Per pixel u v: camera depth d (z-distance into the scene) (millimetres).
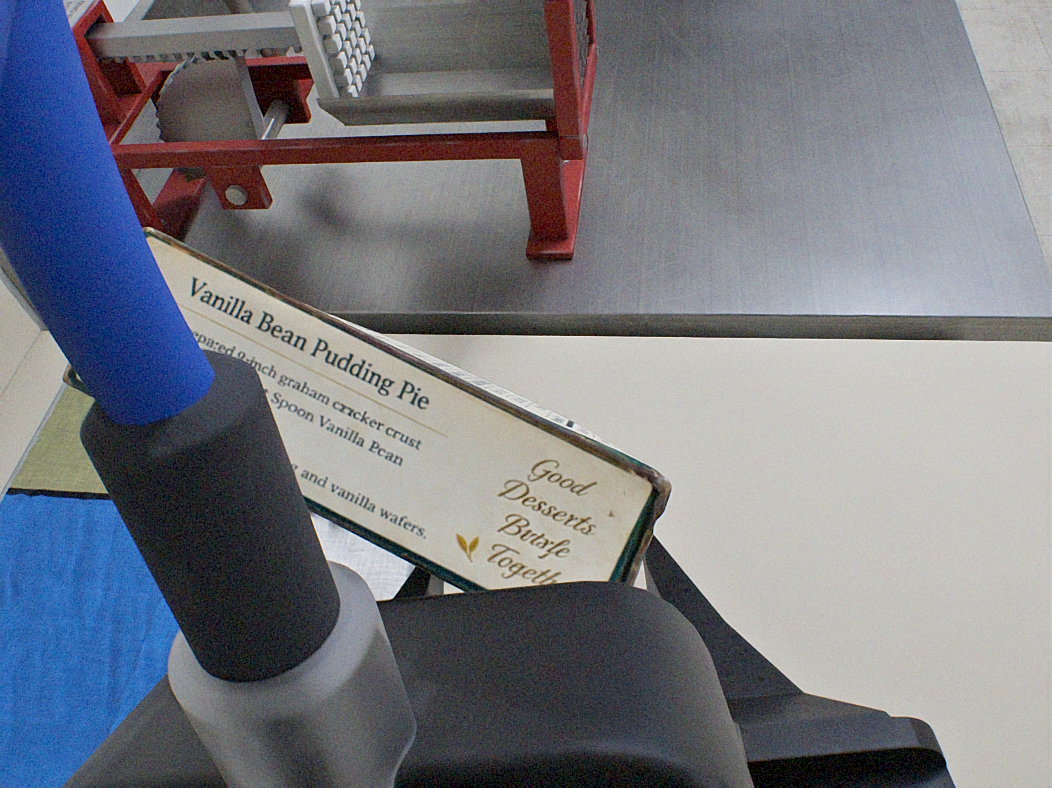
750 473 531
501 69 660
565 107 573
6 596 537
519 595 71
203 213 754
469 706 54
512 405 158
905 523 499
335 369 159
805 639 464
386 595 508
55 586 538
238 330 160
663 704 54
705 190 696
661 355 596
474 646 63
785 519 509
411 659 62
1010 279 602
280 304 160
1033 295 591
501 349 617
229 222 742
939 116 719
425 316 651
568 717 52
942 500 505
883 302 602
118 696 487
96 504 573
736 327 621
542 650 61
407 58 670
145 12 808
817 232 652
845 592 478
